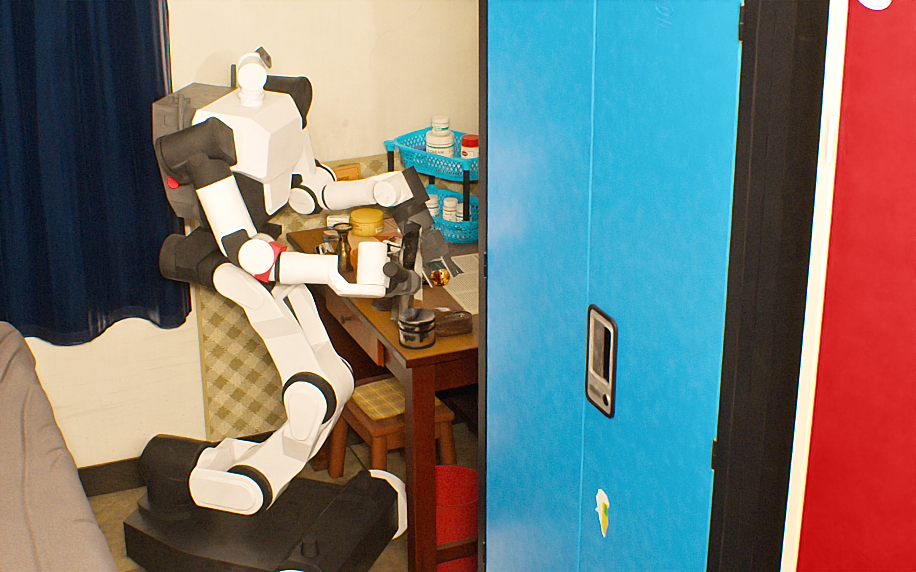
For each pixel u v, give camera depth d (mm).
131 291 4277
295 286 3799
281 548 3907
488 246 2977
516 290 2886
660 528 2493
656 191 2336
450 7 4388
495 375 3046
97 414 4407
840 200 1909
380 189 3794
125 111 4057
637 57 2324
